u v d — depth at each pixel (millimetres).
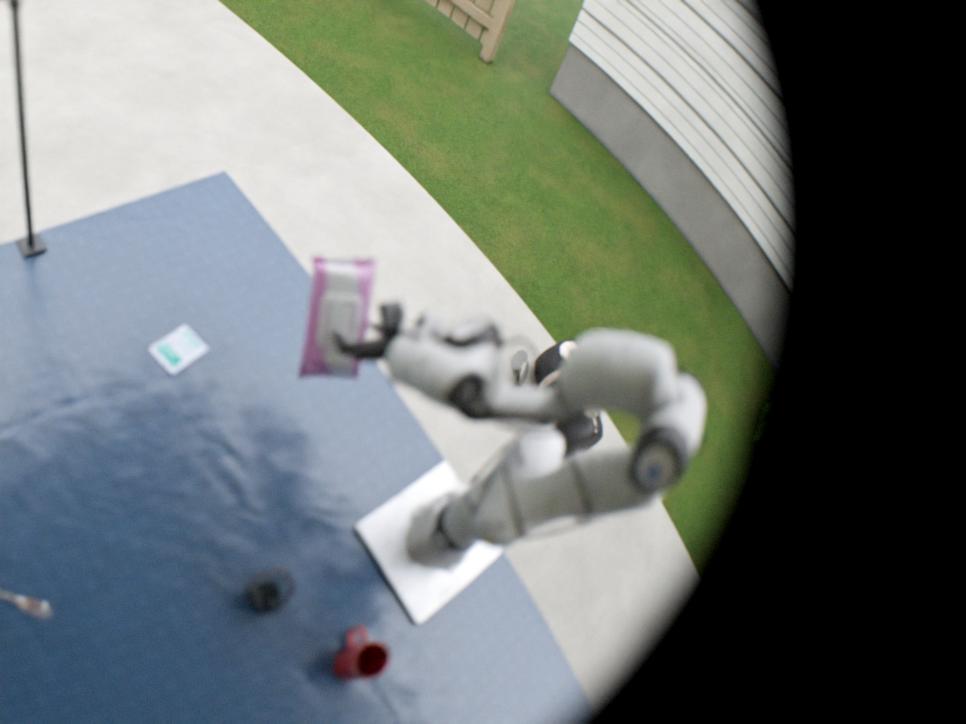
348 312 1130
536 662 852
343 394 1347
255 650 976
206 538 1138
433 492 1159
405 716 836
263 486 1209
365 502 1172
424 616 973
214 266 1584
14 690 923
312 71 3728
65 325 1464
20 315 1479
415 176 3142
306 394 1350
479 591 1002
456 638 938
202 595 1059
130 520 1165
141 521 1164
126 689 931
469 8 4035
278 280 1558
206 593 1061
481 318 890
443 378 822
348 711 866
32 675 946
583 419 1922
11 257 1590
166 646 990
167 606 1045
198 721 881
